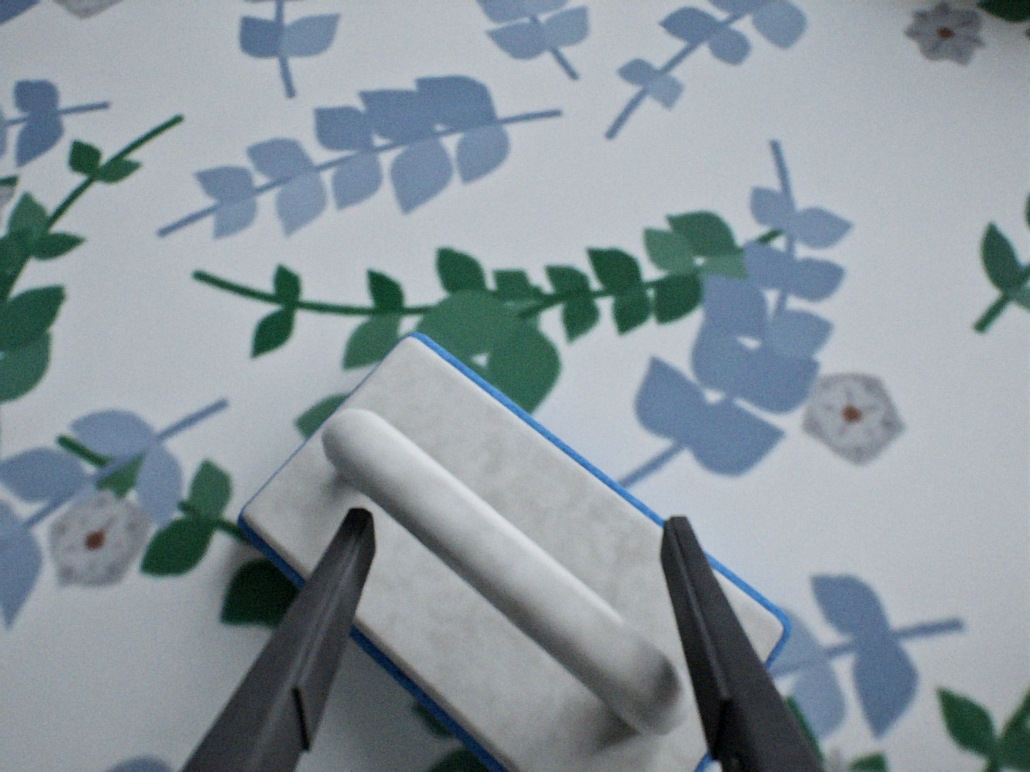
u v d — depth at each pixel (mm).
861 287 184
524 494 150
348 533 117
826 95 207
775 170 198
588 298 186
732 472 168
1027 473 165
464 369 169
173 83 217
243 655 157
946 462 167
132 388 181
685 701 110
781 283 185
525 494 150
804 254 188
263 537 150
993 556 159
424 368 162
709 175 198
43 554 166
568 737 133
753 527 163
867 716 148
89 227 199
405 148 205
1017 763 144
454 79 214
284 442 174
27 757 151
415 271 190
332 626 99
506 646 140
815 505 164
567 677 137
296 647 91
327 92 214
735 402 174
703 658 95
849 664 152
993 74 208
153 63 220
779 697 85
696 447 170
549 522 148
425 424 157
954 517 162
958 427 170
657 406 174
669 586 118
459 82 213
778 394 174
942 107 204
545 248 192
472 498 114
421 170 202
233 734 78
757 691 86
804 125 203
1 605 162
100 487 172
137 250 196
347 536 116
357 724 151
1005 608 155
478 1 225
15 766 150
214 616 160
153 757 150
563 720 134
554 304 185
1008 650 152
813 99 207
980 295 182
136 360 184
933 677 151
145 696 154
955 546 160
